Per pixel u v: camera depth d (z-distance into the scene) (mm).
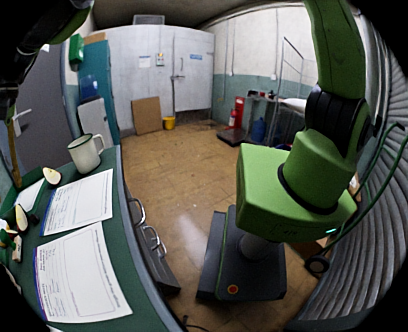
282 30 938
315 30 65
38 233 81
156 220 943
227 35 1764
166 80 2178
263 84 1754
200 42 1924
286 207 206
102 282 82
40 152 338
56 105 505
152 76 1982
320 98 149
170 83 2259
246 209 232
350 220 592
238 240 603
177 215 998
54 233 103
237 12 1188
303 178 204
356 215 529
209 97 2852
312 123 188
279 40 1095
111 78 1562
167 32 1537
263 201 221
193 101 2698
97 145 1277
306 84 1159
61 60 366
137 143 2055
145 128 2352
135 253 131
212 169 1517
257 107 2051
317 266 462
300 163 210
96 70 985
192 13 1524
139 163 1571
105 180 232
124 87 1805
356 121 90
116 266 108
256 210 219
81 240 117
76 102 939
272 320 306
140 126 2277
